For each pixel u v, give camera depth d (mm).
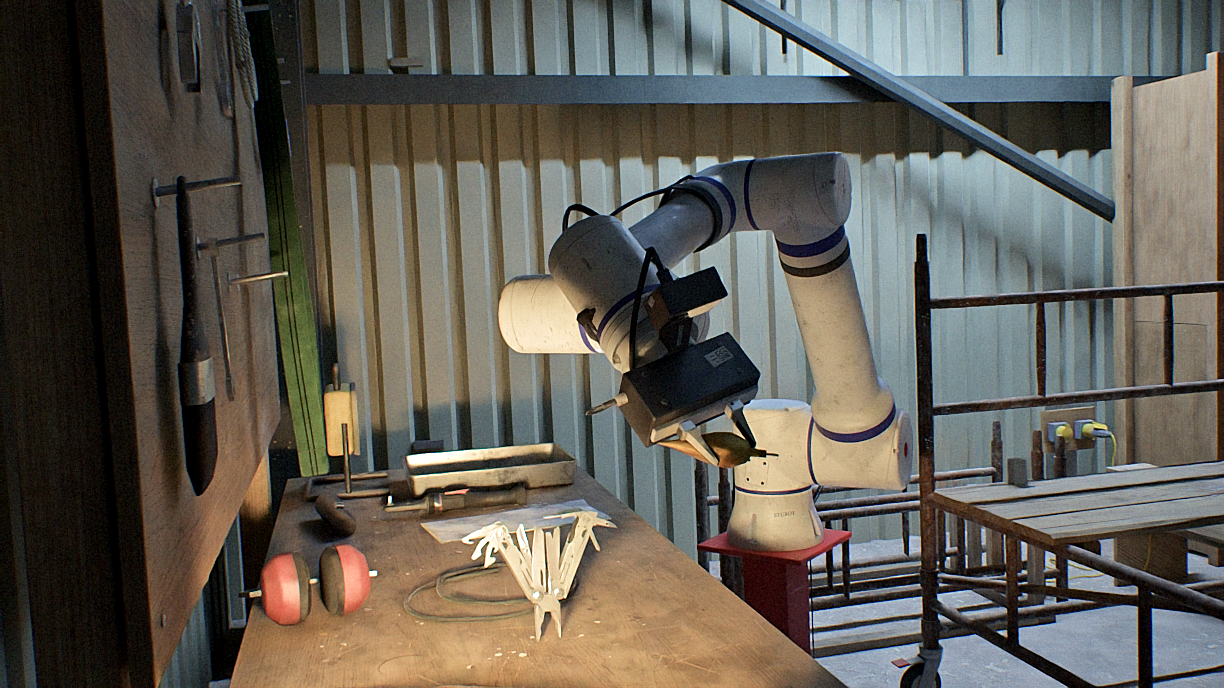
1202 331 4134
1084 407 4400
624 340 1052
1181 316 4232
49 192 749
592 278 1084
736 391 1044
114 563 776
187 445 860
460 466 2231
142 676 756
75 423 762
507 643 1211
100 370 768
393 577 1494
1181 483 2776
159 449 826
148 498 771
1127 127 4422
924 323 2857
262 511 2113
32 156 745
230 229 1449
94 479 768
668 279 993
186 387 855
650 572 1463
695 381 1027
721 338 1066
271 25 1624
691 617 1271
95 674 776
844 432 1933
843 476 2016
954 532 4034
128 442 744
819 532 2113
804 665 1107
